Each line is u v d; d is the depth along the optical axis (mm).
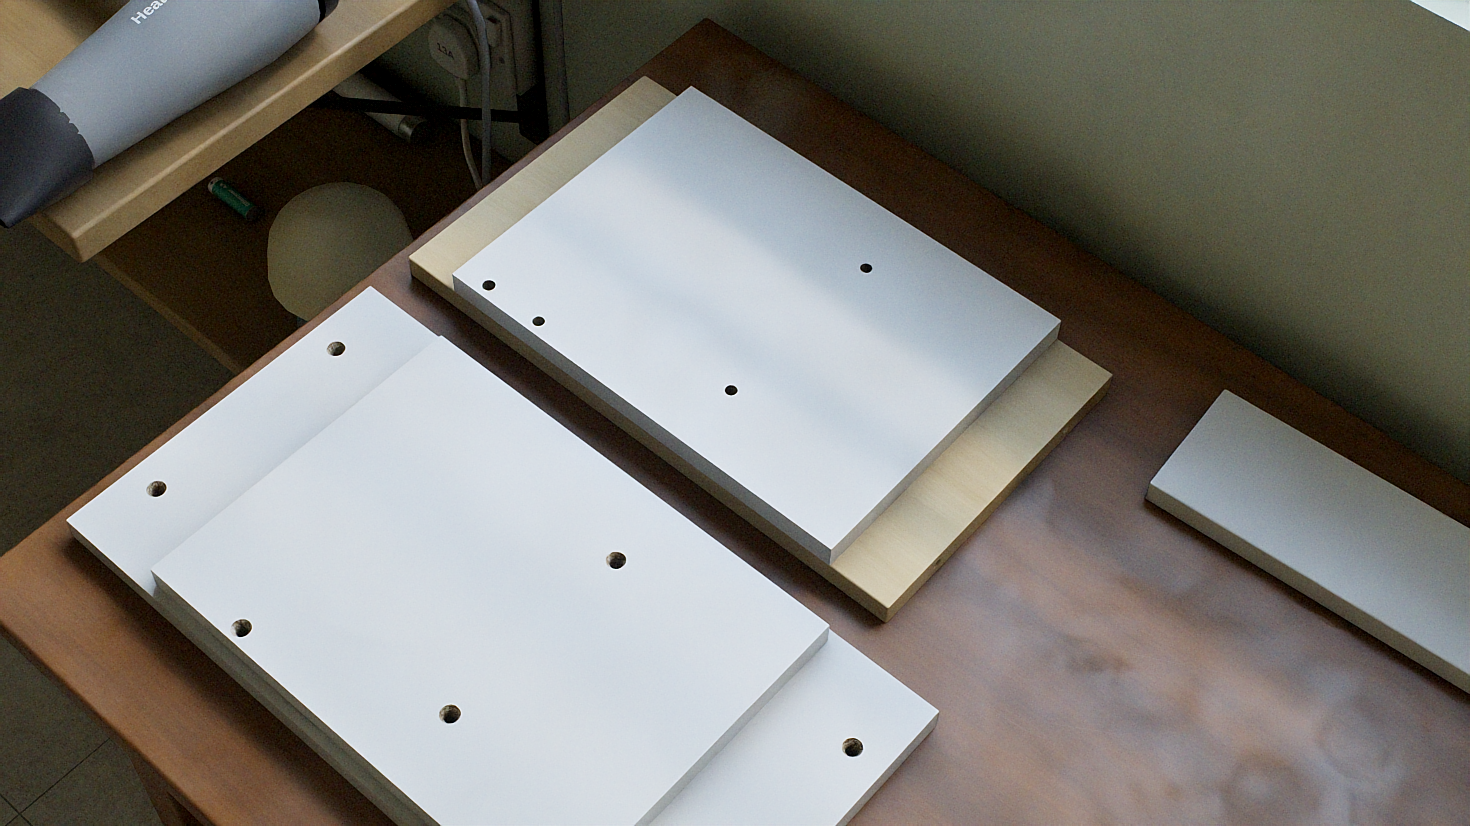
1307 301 1133
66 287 2129
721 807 963
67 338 2088
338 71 1217
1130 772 996
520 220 1166
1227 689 1025
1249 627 1047
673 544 1034
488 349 1149
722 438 1075
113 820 1764
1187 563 1070
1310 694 1024
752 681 986
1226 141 1098
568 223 1165
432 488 1052
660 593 1016
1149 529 1083
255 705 1009
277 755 992
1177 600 1056
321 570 1020
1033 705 1017
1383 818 983
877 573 1044
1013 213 1220
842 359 1109
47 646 1027
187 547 1027
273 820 972
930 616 1048
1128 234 1201
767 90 1280
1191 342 1162
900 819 978
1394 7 965
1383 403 1142
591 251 1153
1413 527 1068
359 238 1451
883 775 979
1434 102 984
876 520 1064
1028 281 1187
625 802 946
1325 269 1107
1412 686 1028
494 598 1012
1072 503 1092
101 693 1011
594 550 1030
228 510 1041
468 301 1149
